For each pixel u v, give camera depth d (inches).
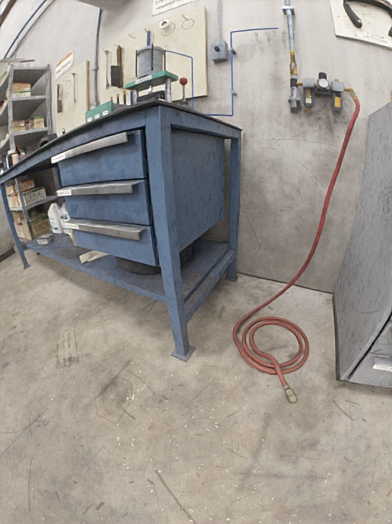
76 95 43.53
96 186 20.45
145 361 30.45
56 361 28.25
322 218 30.19
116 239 25.04
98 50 34.46
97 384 25.88
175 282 24.08
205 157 28.79
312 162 33.32
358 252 29.33
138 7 24.16
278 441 19.10
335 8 12.90
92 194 23.21
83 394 23.98
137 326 37.17
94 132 18.42
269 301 38.56
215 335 35.45
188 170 25.40
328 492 11.75
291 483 14.02
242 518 11.01
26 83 37.99
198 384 27.17
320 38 19.26
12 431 15.03
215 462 17.41
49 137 46.35
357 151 28.29
